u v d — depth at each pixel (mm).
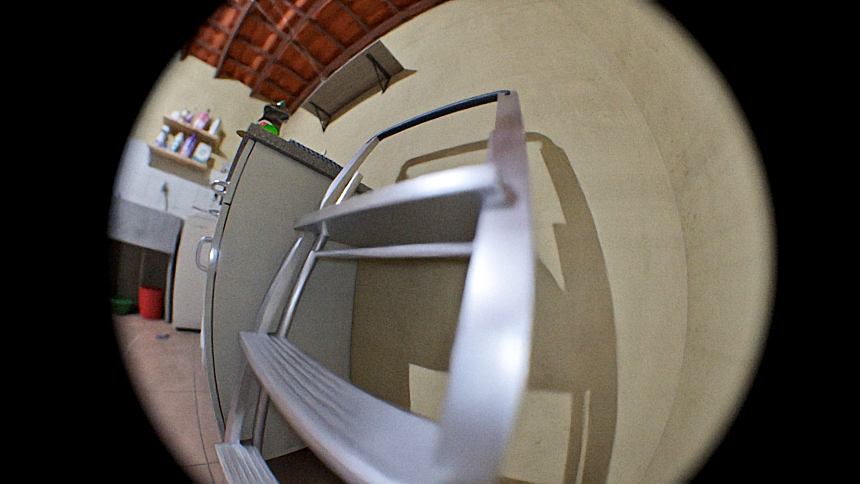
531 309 341
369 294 530
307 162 400
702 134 114
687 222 200
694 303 178
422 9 981
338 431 105
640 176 271
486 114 465
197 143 1016
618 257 281
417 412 399
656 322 226
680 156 185
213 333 227
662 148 235
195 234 858
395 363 452
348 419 123
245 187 290
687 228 202
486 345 118
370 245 437
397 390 435
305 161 395
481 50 535
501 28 520
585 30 331
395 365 451
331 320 482
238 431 174
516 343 111
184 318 742
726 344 90
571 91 360
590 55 336
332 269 493
